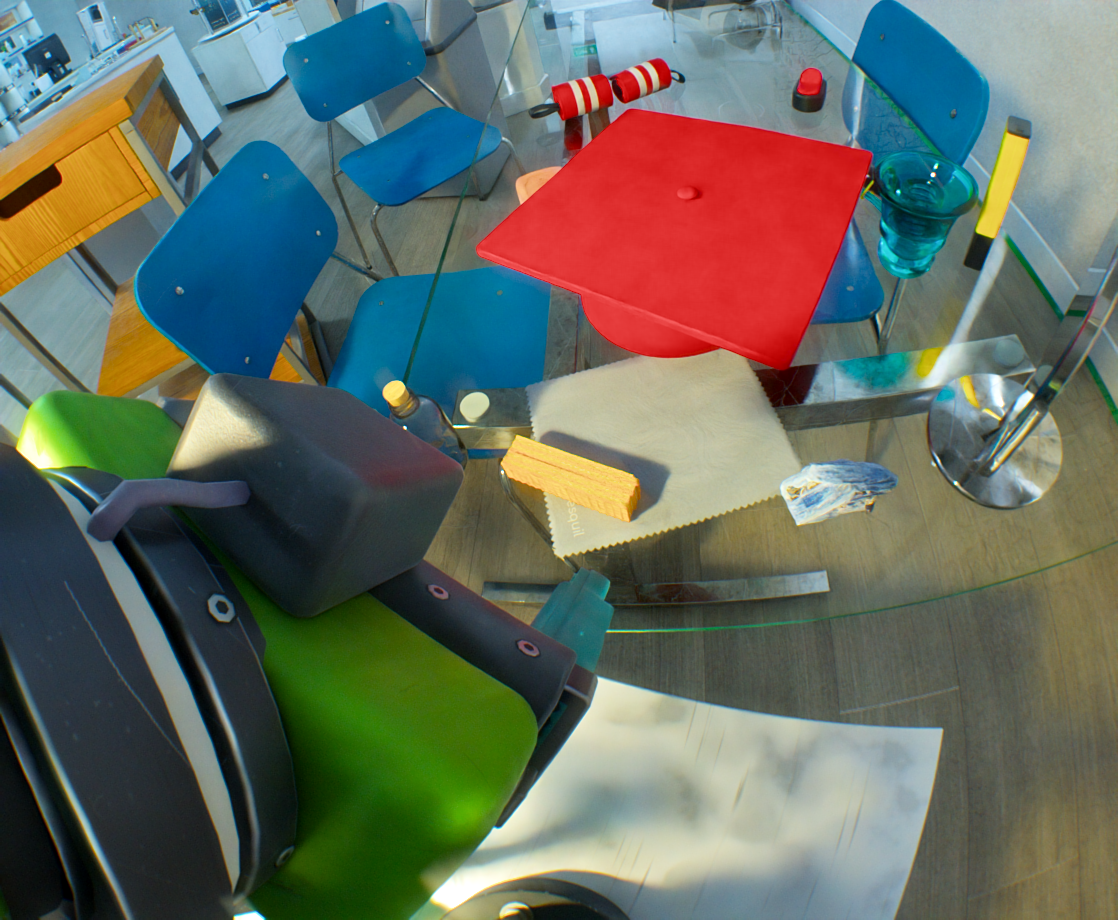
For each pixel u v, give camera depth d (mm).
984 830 342
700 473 337
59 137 709
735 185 391
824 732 305
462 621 74
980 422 281
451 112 1613
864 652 683
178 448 66
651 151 454
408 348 914
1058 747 380
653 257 354
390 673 53
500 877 270
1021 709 475
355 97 1526
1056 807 295
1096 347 859
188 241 683
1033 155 1083
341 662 51
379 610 66
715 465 338
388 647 58
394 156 1503
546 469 344
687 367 405
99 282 1891
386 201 1307
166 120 1084
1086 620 519
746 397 371
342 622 59
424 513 76
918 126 618
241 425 63
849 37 2223
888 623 704
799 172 384
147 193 833
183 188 3075
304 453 60
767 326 288
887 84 711
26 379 1945
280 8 5192
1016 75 1091
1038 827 287
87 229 802
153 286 604
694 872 244
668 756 330
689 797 298
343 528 56
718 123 464
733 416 362
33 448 63
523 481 363
